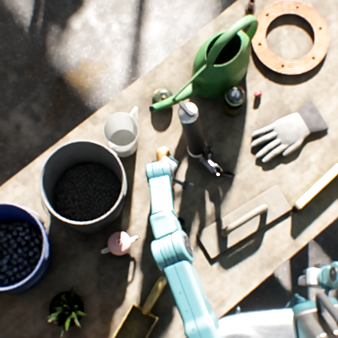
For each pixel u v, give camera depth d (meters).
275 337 2.399
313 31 2.827
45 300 2.623
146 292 2.630
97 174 2.710
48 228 2.673
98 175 2.697
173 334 2.601
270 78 2.790
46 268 2.587
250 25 2.831
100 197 2.681
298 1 2.828
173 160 2.589
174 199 2.696
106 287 2.632
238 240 2.653
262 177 2.714
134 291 2.630
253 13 2.759
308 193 2.650
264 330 2.404
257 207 2.625
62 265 2.647
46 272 2.621
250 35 2.718
